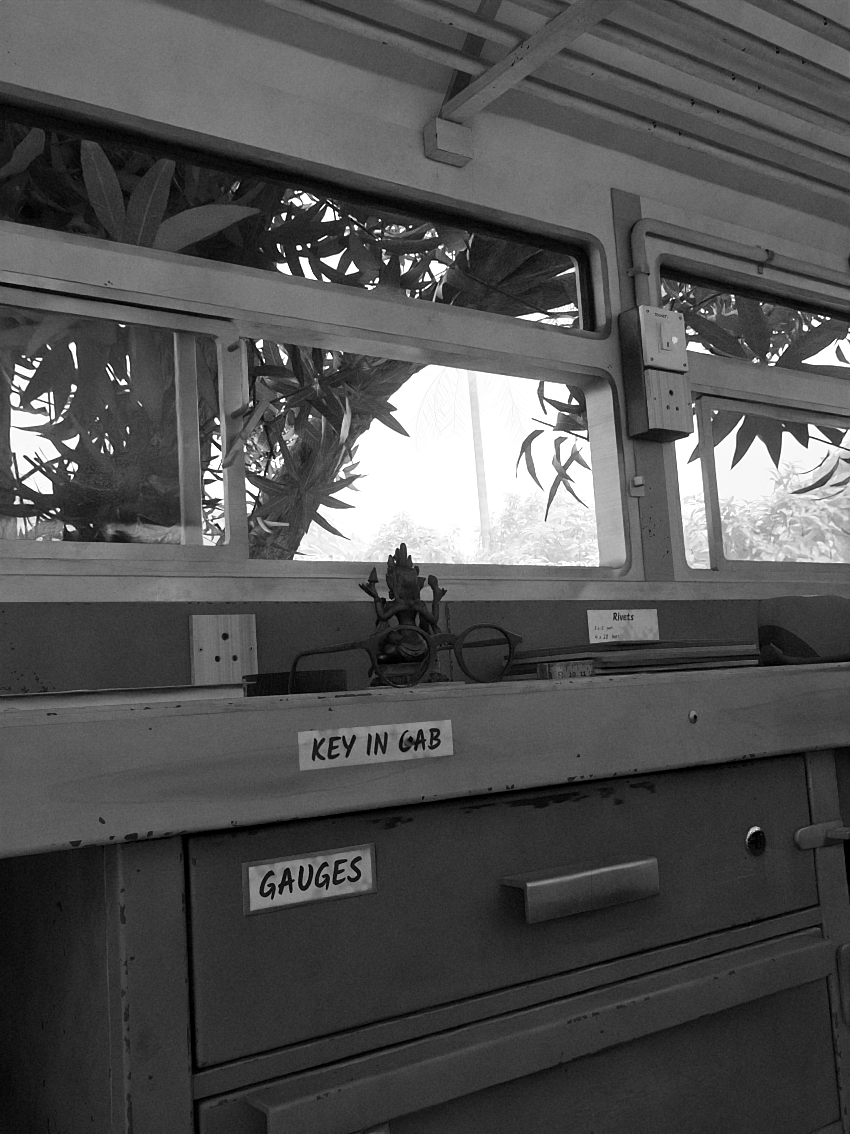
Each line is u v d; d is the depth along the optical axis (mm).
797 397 1848
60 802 509
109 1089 548
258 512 4532
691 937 764
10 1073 686
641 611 1503
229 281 1254
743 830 808
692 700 762
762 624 1141
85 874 581
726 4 1524
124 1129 530
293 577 1248
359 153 1385
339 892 609
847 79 1465
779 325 9549
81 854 586
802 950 789
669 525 1619
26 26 1154
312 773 586
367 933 617
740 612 1623
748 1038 782
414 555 24850
